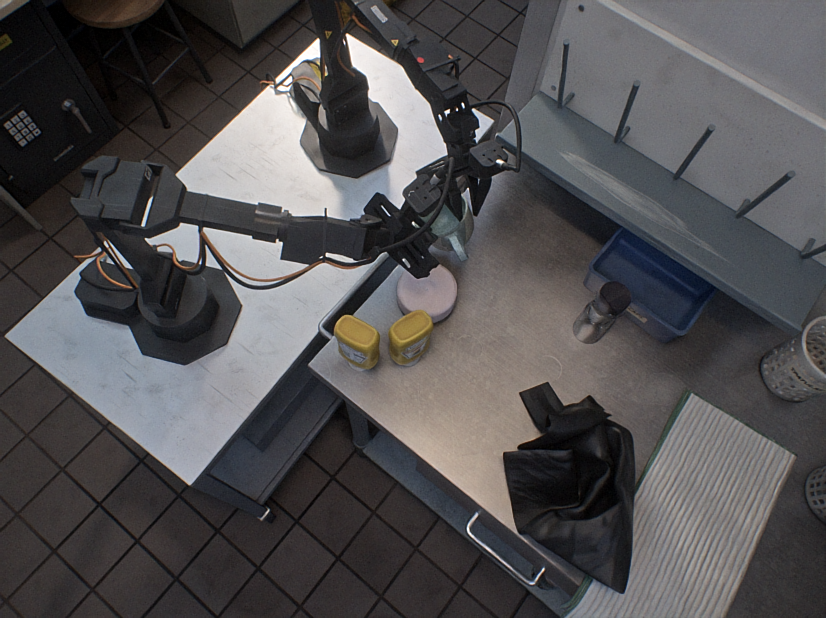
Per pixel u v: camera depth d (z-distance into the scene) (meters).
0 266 2.146
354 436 1.666
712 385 1.133
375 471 1.931
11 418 1.954
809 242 0.999
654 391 1.124
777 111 0.883
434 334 1.150
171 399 1.196
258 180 1.388
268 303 1.278
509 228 1.241
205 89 2.463
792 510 1.055
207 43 2.556
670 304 1.186
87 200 0.843
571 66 1.057
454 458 1.066
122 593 1.780
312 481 1.913
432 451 1.069
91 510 1.860
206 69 2.501
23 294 2.110
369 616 1.779
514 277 1.200
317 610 1.780
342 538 1.854
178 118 2.406
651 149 1.078
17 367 2.015
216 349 1.234
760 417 1.113
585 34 0.992
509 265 1.210
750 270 1.021
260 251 1.322
